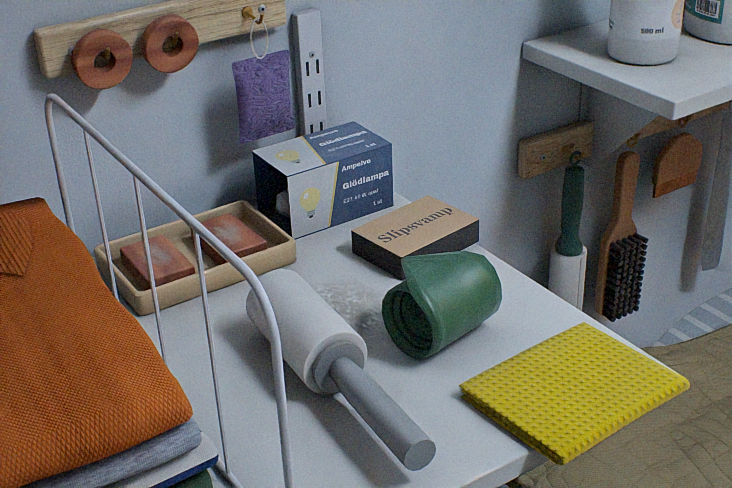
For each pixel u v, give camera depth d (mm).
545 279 1338
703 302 1565
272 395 762
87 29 856
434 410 741
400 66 1070
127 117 925
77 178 922
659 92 1010
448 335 774
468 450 704
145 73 917
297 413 744
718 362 1297
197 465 644
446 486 675
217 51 948
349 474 688
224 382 778
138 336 659
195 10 902
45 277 724
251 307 806
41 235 779
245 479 687
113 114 916
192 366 797
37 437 577
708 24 1117
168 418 605
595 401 725
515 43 1144
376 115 1078
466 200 1201
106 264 893
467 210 1208
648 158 1354
